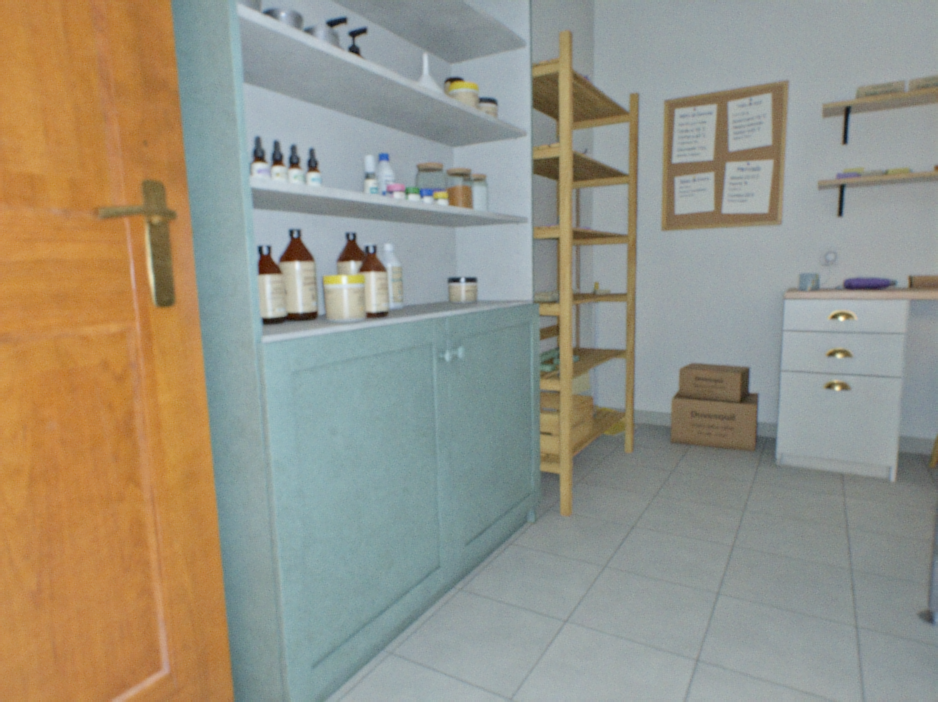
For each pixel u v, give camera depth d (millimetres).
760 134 3007
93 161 902
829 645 1444
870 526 2082
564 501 2225
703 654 1422
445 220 1845
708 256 3222
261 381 1056
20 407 832
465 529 1709
